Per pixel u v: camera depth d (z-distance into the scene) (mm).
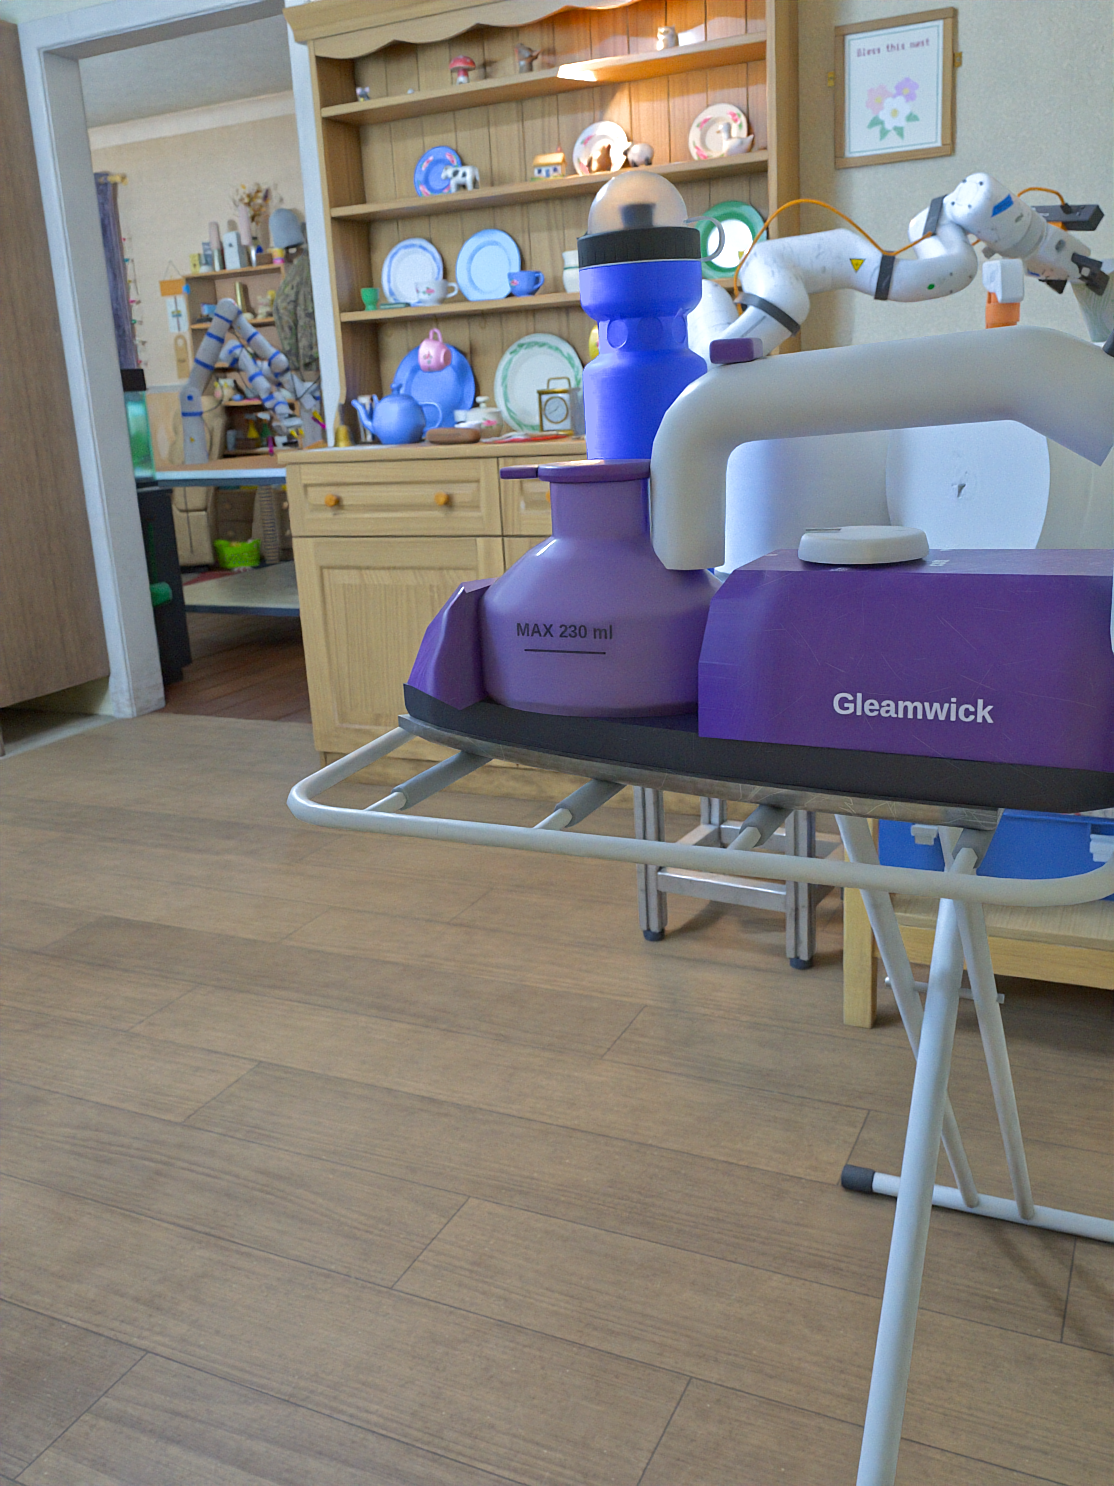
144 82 7360
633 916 2517
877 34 2867
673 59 2907
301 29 3237
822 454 755
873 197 2965
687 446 449
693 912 2520
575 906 2582
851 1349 1372
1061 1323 1390
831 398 423
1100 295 1994
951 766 395
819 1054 1969
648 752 454
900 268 1851
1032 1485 1191
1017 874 2025
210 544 7934
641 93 3097
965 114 2839
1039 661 382
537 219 3290
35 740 4148
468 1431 1292
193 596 5475
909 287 1868
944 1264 1493
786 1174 1679
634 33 3068
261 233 8231
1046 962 1894
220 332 5681
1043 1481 1195
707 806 2583
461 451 3059
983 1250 1513
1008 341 399
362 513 3240
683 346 709
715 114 3024
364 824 446
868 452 755
